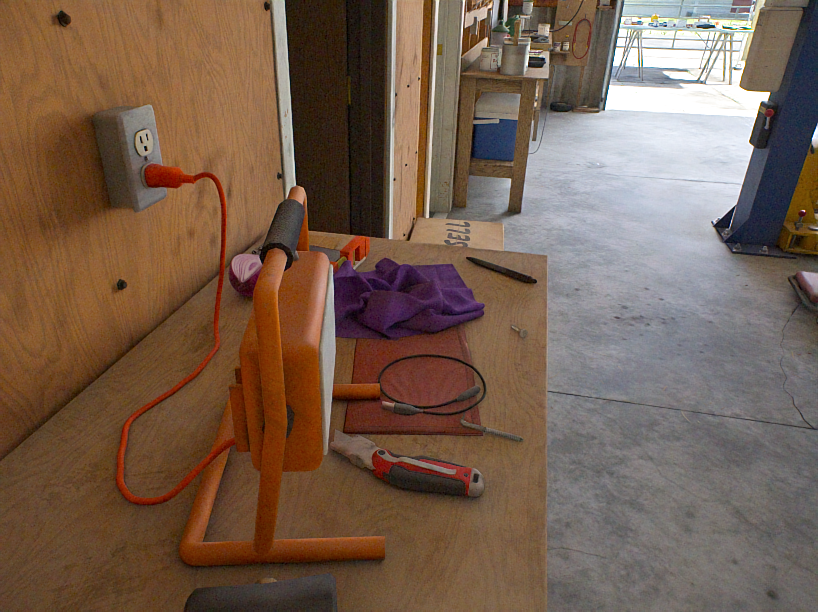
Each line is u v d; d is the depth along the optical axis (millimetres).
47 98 626
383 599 481
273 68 1141
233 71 994
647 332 2737
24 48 593
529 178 4886
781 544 1711
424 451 632
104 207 728
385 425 664
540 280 1010
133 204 728
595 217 4094
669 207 4322
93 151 699
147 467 602
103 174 719
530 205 4283
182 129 869
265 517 478
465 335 842
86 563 504
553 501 1822
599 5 7179
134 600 475
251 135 1083
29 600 474
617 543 1693
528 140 3919
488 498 577
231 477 592
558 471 1935
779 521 1785
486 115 4051
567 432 2105
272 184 1197
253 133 1090
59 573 495
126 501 563
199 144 918
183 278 917
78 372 718
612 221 4032
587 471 1939
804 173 4022
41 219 636
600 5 7176
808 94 3279
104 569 499
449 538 535
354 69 2040
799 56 3211
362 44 1989
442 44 3628
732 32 9622
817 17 3124
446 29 3579
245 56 1028
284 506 562
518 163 3996
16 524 537
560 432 2104
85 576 493
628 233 3842
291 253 450
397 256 1082
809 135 3363
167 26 809
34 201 625
